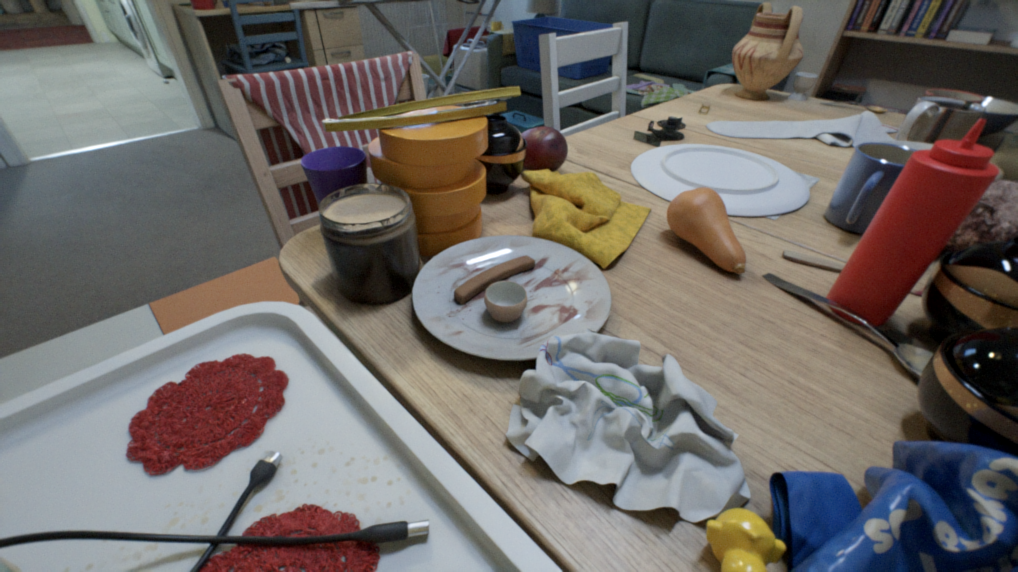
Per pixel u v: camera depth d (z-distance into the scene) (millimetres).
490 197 644
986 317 358
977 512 228
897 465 293
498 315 404
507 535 246
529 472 307
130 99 3651
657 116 968
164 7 2653
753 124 921
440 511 274
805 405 355
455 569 249
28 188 2310
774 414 348
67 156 2661
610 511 287
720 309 448
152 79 4198
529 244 513
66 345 1406
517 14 3579
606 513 286
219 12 2471
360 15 3366
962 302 369
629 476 305
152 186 2347
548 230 522
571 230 509
